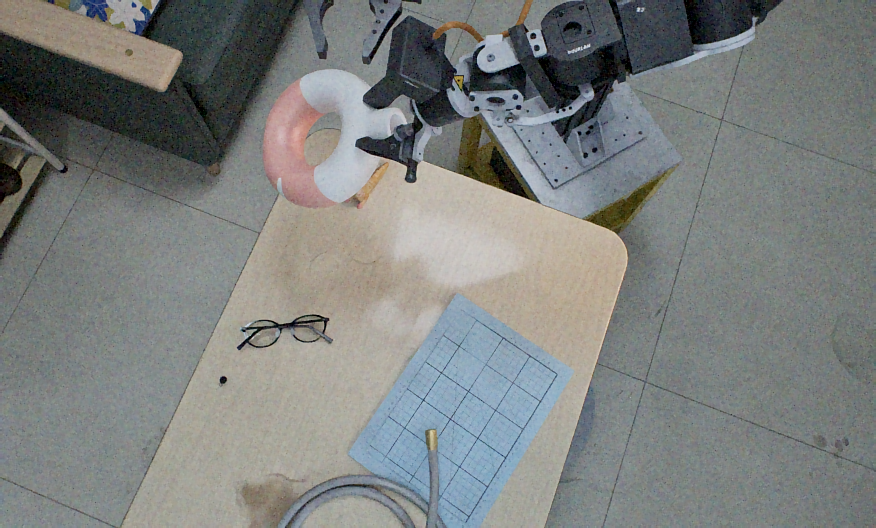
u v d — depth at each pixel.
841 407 1.852
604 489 1.783
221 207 1.972
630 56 0.678
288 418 1.093
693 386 1.860
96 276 1.910
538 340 1.135
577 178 1.504
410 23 0.696
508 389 1.109
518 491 1.070
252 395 1.102
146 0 1.572
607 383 1.858
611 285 1.163
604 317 1.148
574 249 1.179
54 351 1.852
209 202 1.975
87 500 1.751
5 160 1.890
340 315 1.140
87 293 1.896
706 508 1.776
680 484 1.790
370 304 1.146
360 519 1.054
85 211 1.960
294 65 2.100
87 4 1.541
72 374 1.836
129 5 1.553
